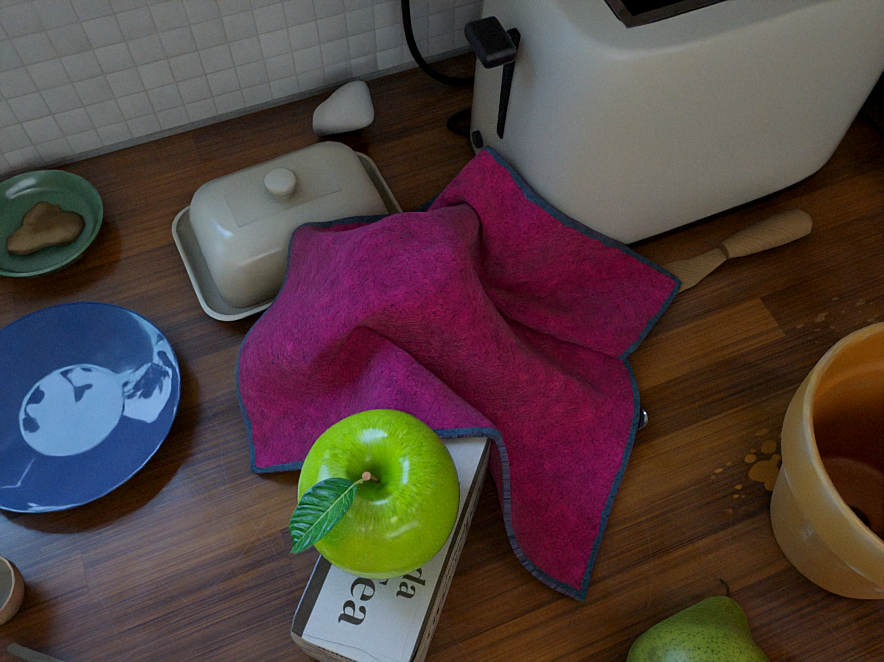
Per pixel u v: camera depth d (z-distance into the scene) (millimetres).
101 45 581
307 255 515
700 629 413
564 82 469
